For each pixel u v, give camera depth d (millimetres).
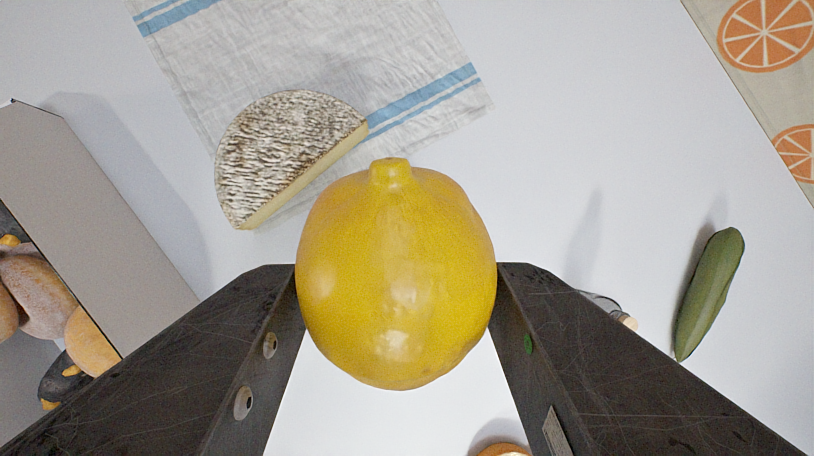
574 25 407
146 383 61
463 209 84
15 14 365
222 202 329
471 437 390
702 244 413
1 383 298
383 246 71
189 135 375
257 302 83
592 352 69
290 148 334
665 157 412
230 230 376
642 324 406
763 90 398
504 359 93
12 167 263
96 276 266
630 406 58
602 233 405
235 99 378
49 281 290
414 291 70
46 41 367
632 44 412
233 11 380
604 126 408
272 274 94
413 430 386
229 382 62
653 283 408
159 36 374
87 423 55
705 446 52
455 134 395
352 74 387
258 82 380
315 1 386
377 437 383
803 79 362
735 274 415
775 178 421
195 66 376
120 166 370
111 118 370
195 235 373
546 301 84
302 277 82
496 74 400
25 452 50
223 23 379
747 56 393
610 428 54
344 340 75
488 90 399
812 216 424
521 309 81
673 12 416
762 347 416
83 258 266
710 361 411
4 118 291
